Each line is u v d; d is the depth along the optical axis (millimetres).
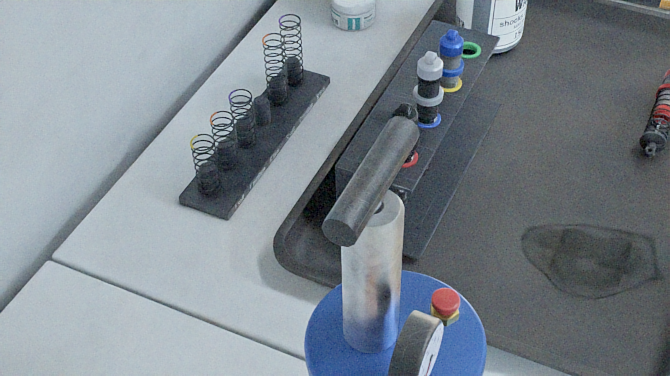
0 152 574
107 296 601
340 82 747
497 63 758
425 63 577
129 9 654
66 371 562
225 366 562
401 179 572
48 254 653
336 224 329
